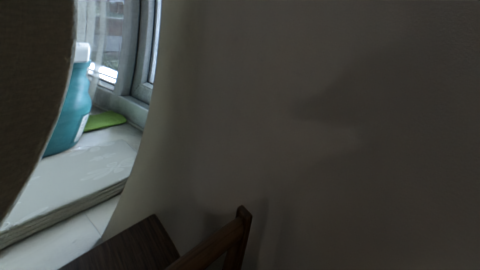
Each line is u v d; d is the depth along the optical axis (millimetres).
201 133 424
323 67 273
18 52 393
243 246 264
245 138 354
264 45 335
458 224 192
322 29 275
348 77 252
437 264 201
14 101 401
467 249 189
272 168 318
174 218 443
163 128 502
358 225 241
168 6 511
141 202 508
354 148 246
